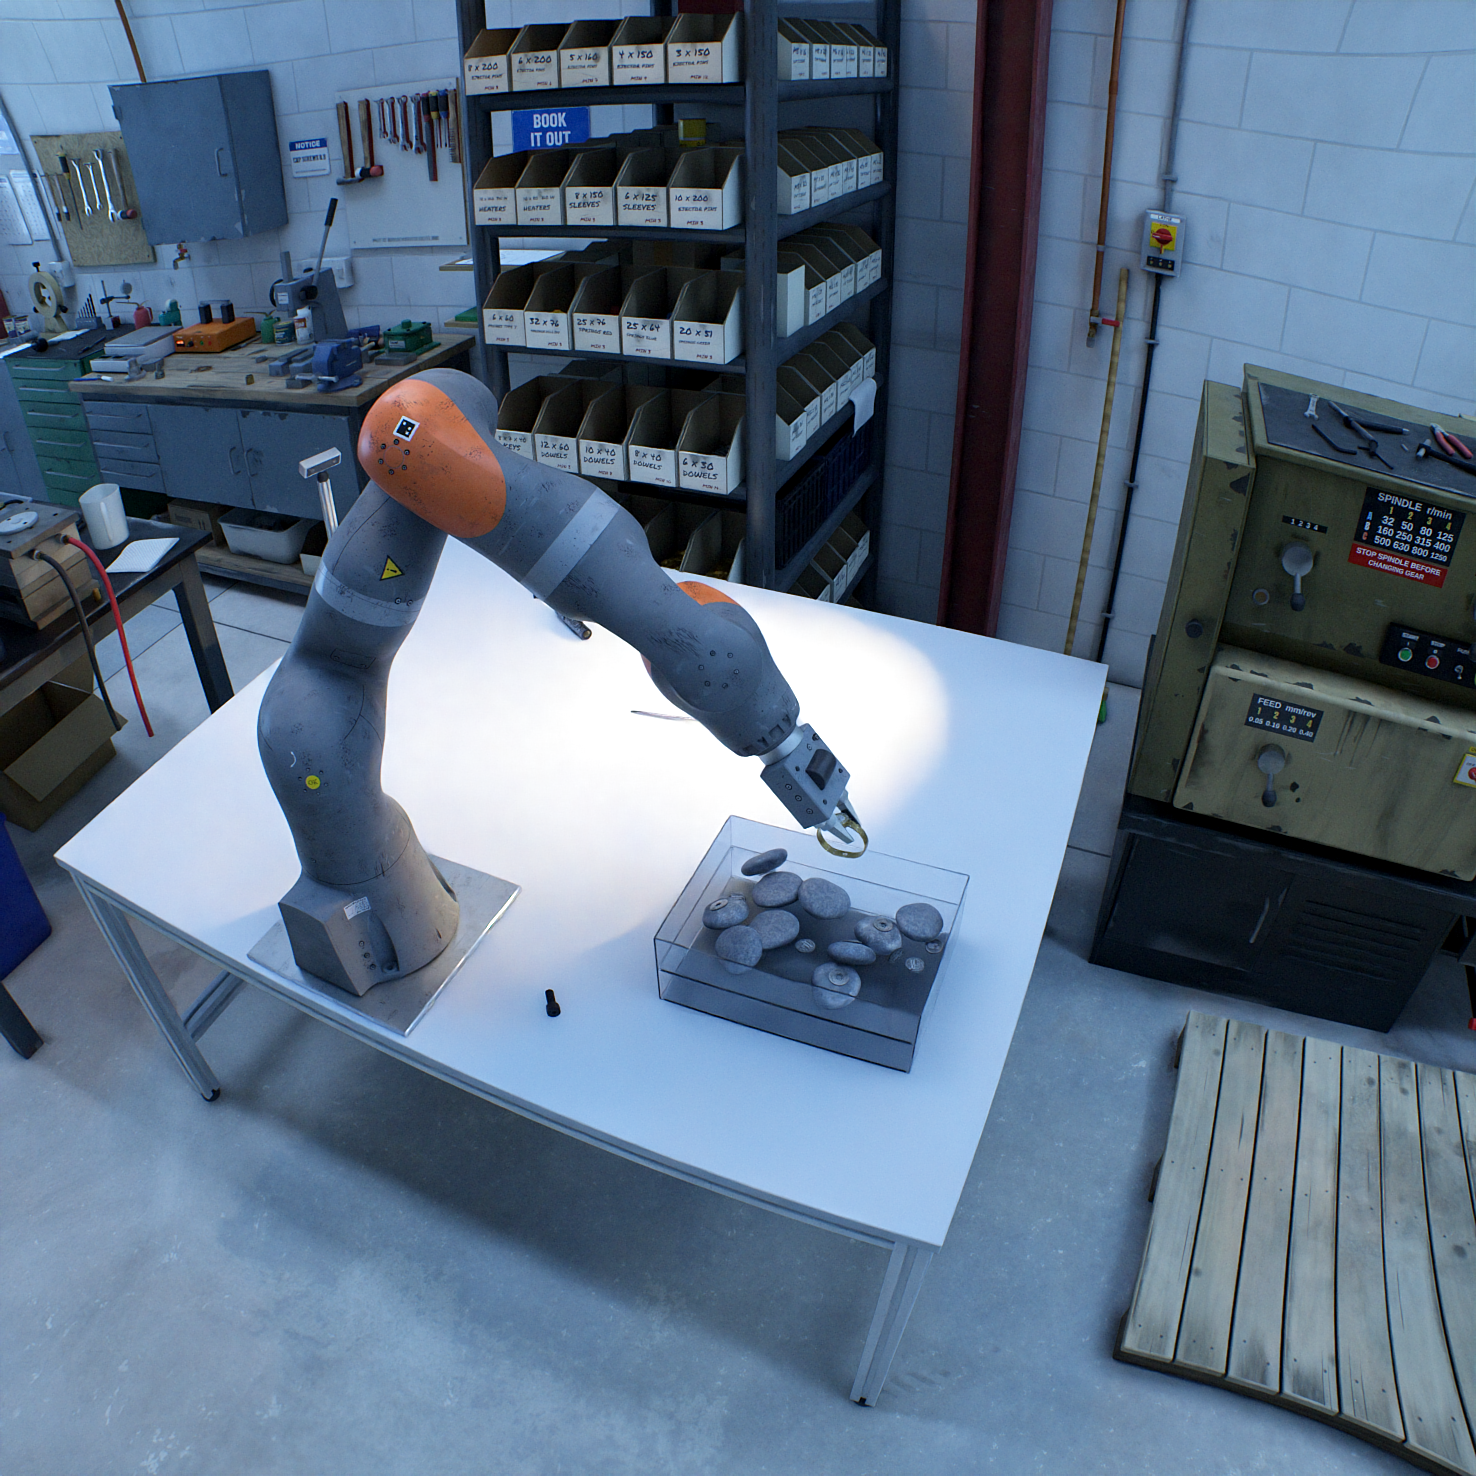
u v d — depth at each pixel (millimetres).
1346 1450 1460
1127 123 2352
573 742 1875
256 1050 2182
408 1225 1859
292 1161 1954
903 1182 1183
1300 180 2247
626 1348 1672
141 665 3484
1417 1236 1658
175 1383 1549
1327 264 2337
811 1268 1811
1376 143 2124
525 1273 1791
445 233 3327
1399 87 2046
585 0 2676
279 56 3131
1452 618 1659
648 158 2029
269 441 3309
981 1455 1489
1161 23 2168
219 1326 1638
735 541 2602
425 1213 1884
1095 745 3084
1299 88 2126
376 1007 1378
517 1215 1895
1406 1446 1406
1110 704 3251
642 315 2202
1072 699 1974
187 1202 1844
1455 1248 1634
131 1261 1725
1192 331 2614
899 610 3526
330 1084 2124
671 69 1758
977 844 1659
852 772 1805
